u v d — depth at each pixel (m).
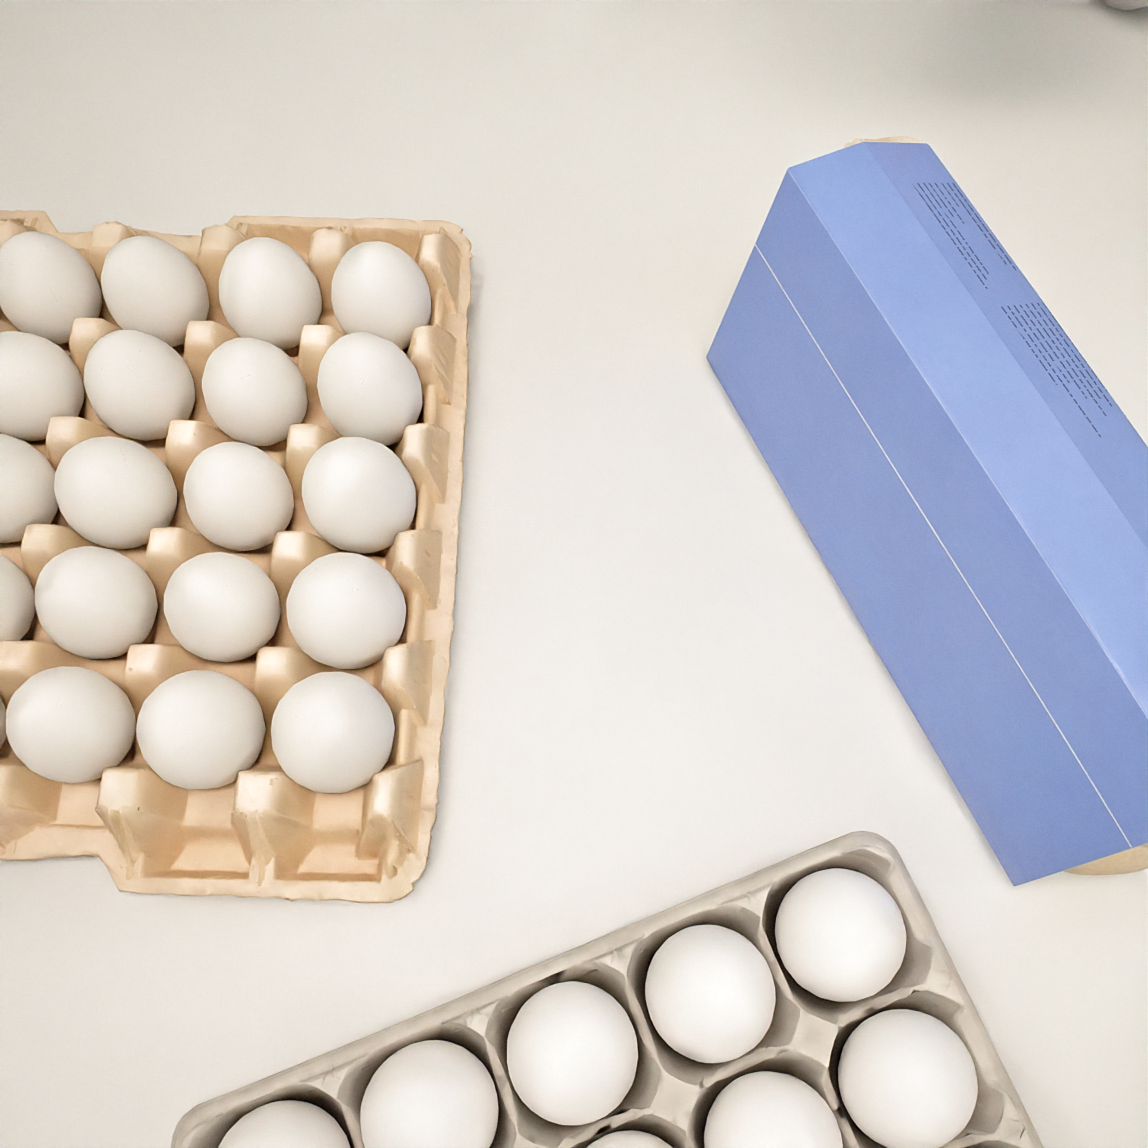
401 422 0.430
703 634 0.440
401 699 0.392
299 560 0.405
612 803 0.414
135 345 0.415
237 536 0.410
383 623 0.388
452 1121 0.319
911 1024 0.339
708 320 0.498
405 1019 0.384
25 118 0.534
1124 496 0.338
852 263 0.366
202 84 0.544
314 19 0.562
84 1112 0.369
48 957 0.388
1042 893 0.405
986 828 0.400
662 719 0.426
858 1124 0.343
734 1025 0.333
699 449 0.473
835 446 0.409
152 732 0.360
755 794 0.416
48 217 0.489
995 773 0.384
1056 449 0.341
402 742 0.392
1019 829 0.382
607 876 0.403
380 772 0.380
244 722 0.375
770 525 0.460
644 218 0.519
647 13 0.569
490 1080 0.343
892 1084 0.327
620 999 0.366
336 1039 0.381
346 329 0.451
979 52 0.565
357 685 0.373
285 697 0.370
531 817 0.411
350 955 0.391
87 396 0.461
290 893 0.381
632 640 0.439
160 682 0.391
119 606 0.387
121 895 0.397
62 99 0.539
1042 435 0.343
